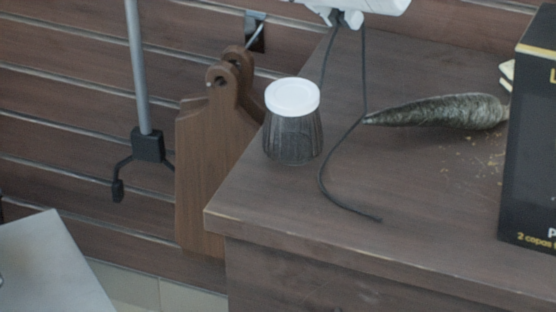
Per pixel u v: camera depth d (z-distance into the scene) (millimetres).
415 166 1684
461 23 1862
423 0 1864
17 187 2395
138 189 2295
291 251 1610
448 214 1615
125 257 2392
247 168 1685
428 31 1889
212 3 2020
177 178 2054
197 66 2082
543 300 1506
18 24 2172
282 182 1664
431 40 1896
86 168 2302
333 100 1790
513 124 1478
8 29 2187
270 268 1662
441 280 1546
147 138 2112
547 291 1514
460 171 1675
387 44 1888
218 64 1917
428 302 1595
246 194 1648
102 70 2161
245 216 1617
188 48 2068
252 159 1699
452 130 1738
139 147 2128
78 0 2096
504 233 1568
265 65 2031
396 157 1698
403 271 1560
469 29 1862
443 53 1869
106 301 1663
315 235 1590
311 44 1977
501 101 1783
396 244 1576
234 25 2010
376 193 1646
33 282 1691
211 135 1983
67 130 2267
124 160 2166
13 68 2235
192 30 2046
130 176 2273
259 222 1608
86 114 2229
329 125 1749
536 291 1514
